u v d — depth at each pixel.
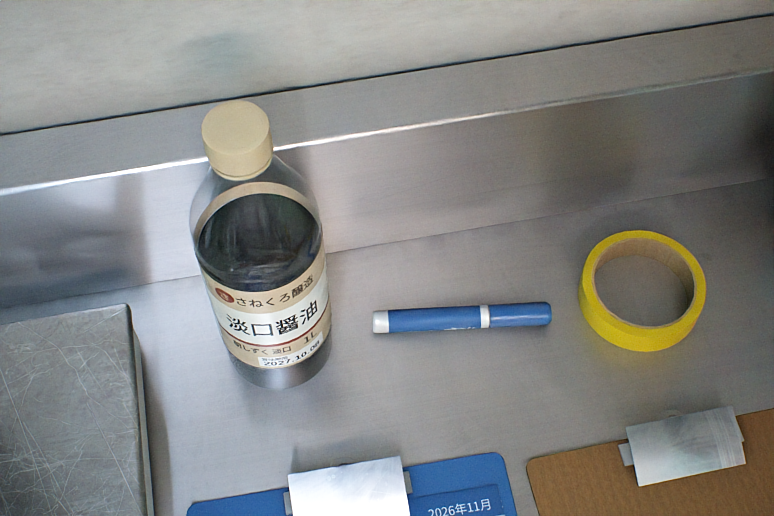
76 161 0.734
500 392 0.807
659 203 0.891
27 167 0.732
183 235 0.806
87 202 0.749
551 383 0.810
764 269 0.858
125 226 0.782
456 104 0.756
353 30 0.733
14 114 0.740
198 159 0.735
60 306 0.848
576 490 0.765
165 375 0.816
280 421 0.797
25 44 0.687
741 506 0.757
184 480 0.774
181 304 0.847
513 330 0.833
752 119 0.820
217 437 0.791
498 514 0.755
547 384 0.810
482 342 0.828
